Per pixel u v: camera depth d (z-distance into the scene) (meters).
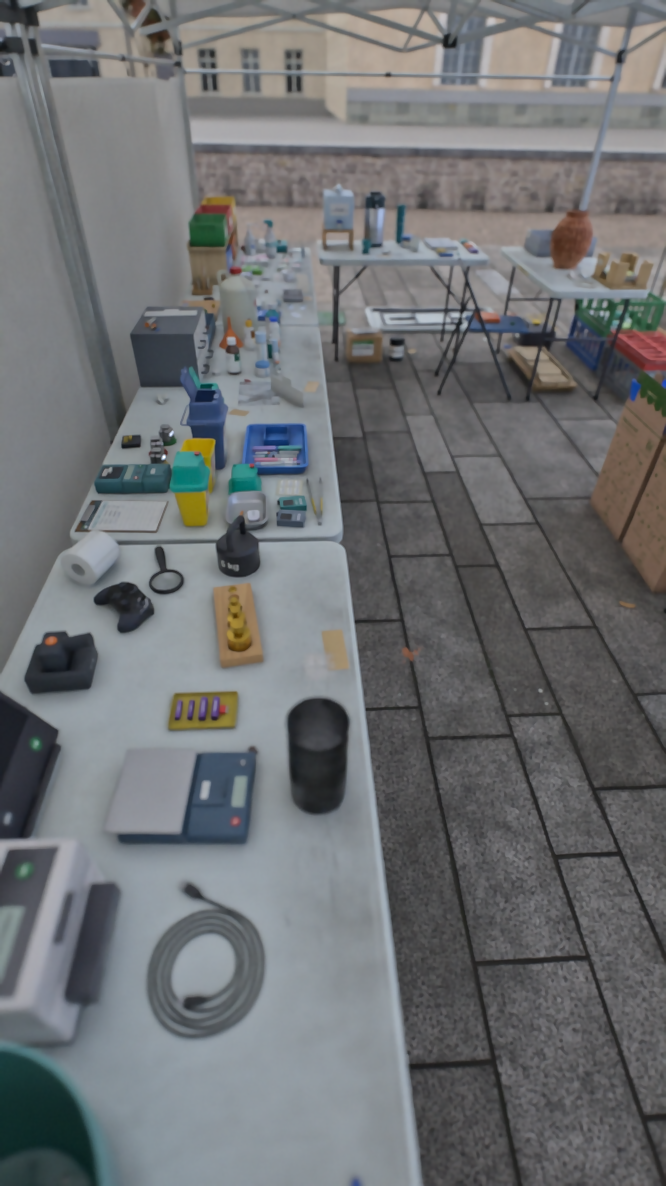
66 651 1.160
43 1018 0.676
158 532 1.608
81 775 1.048
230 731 1.123
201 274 3.508
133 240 2.772
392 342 4.562
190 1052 0.753
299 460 1.912
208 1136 0.694
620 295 3.557
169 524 1.637
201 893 0.900
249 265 3.788
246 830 0.945
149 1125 0.700
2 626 1.475
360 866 0.933
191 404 1.719
